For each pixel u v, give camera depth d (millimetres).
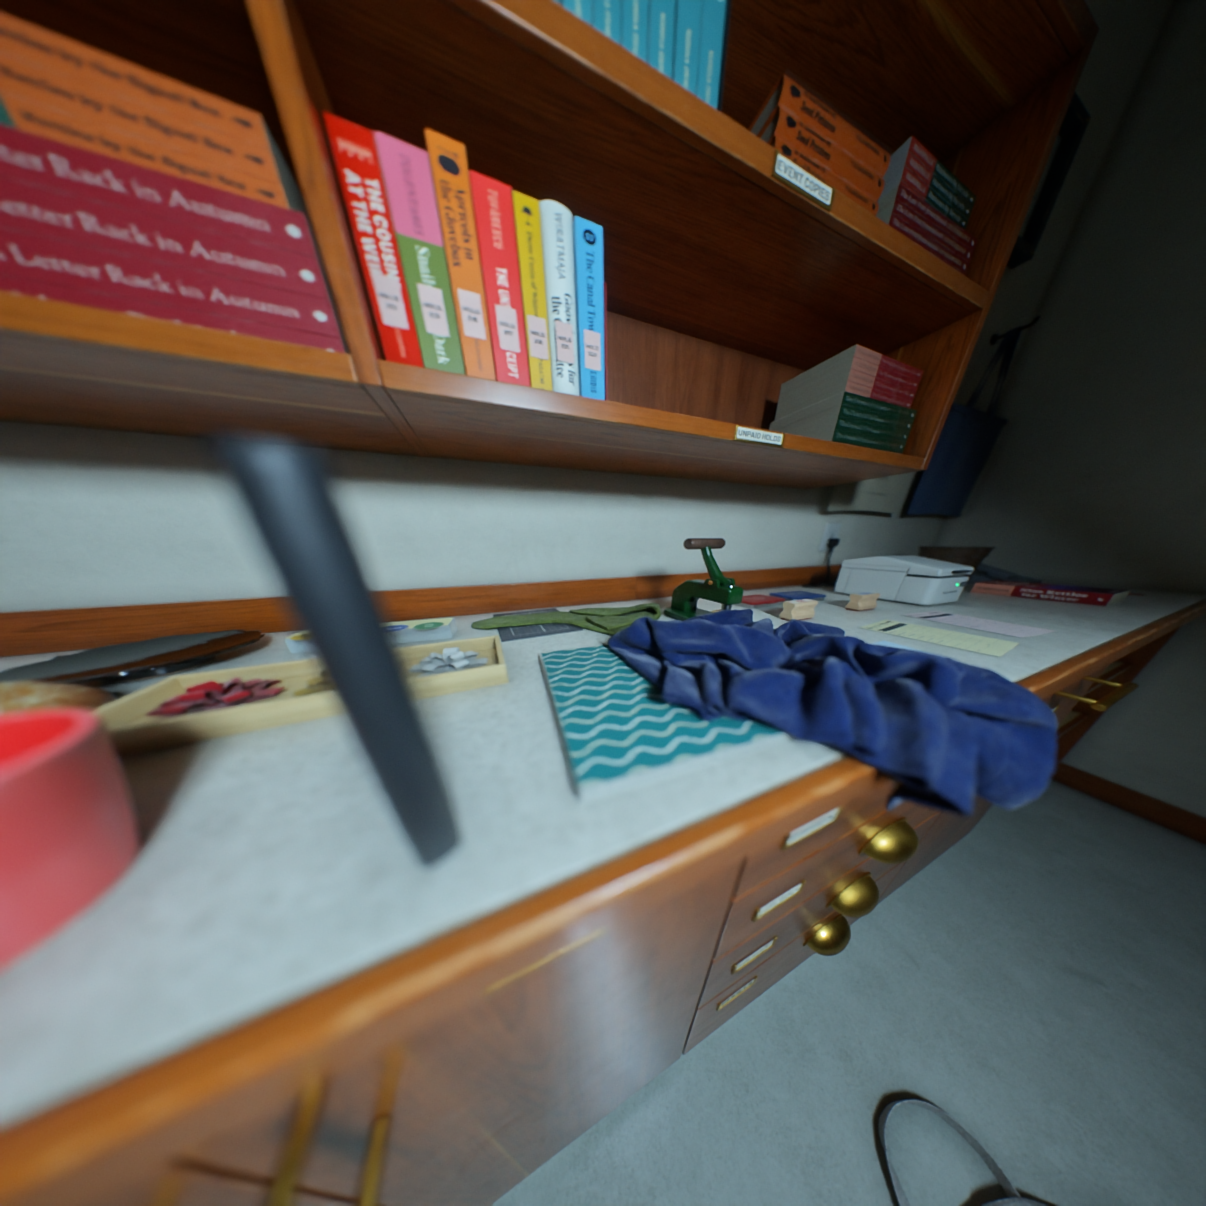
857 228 363
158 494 391
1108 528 848
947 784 183
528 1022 182
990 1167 387
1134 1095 437
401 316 270
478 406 302
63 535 375
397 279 261
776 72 403
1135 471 800
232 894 122
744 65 397
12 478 346
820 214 346
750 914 277
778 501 795
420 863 130
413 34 221
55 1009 92
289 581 75
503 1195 337
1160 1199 369
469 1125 212
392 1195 208
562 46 228
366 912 116
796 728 207
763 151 299
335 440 399
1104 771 917
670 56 272
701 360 574
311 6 210
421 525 514
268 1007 93
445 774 184
